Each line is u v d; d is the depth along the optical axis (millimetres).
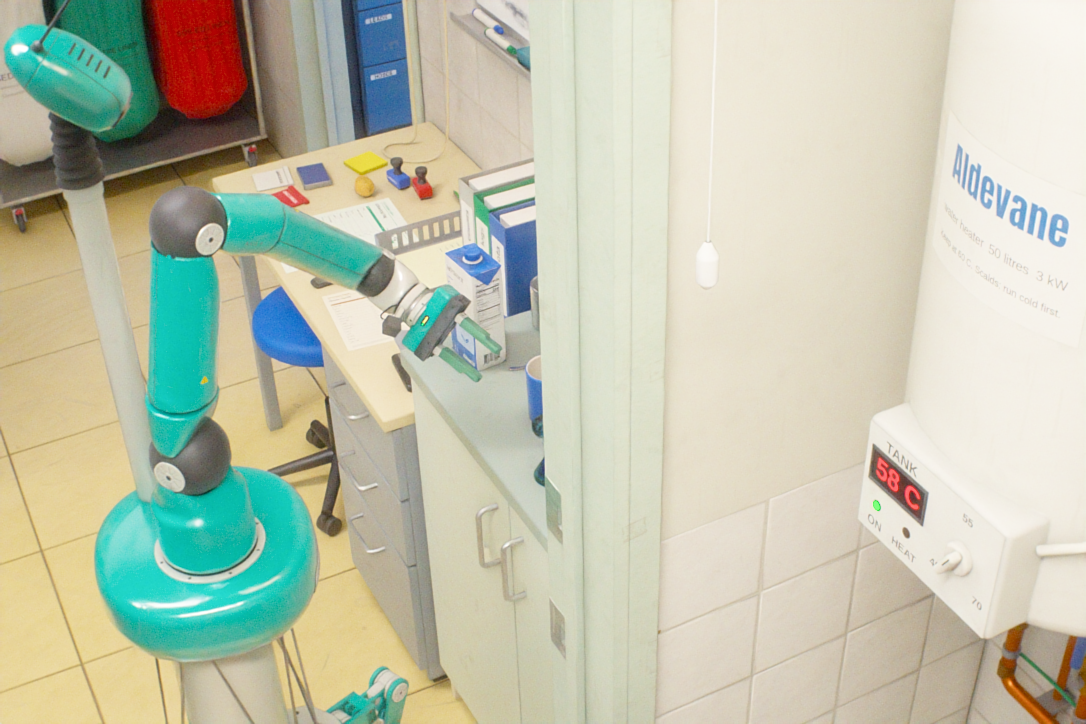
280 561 2241
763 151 1451
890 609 1990
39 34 1912
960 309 1314
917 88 1506
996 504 1339
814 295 1594
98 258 2091
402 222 3249
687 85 1365
